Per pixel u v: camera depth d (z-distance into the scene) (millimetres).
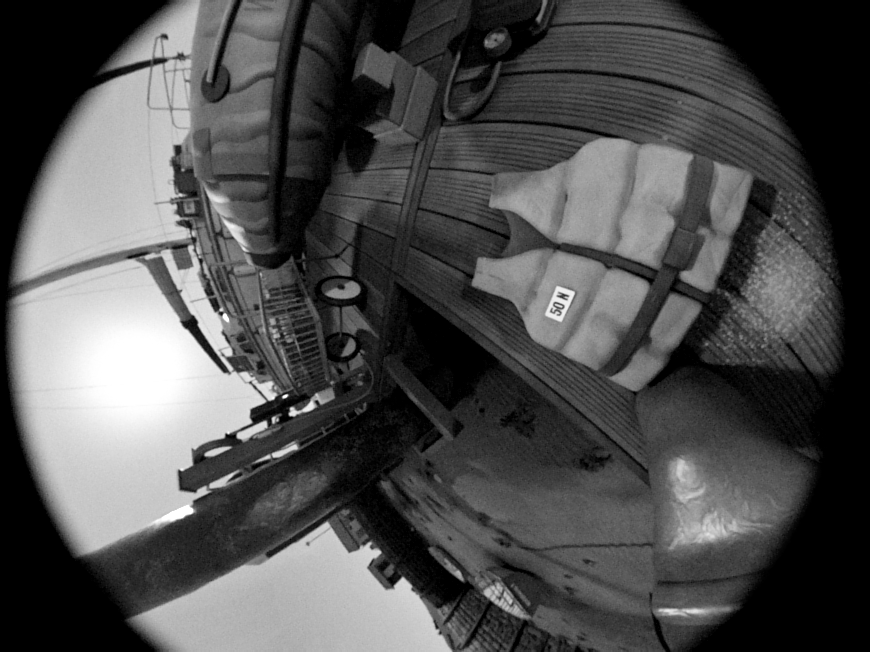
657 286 157
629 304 197
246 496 445
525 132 247
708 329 132
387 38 264
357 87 227
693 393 119
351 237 935
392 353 1116
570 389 374
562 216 242
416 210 550
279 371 3228
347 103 297
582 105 149
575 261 244
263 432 801
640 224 150
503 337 481
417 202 532
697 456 73
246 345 2718
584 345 272
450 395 1349
